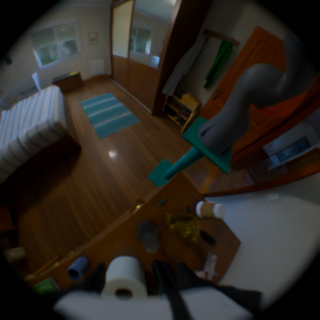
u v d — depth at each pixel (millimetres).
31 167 611
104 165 1149
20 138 376
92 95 1841
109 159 1208
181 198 308
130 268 133
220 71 900
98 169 1101
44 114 604
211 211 225
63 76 1379
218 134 361
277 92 119
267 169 2376
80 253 145
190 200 311
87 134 1299
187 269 54
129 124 1608
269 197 305
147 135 1586
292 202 165
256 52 354
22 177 523
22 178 527
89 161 1114
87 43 1226
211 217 224
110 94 1988
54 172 881
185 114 1647
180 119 1820
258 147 933
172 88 1315
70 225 682
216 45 672
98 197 944
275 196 270
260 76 137
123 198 1021
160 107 1832
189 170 1448
